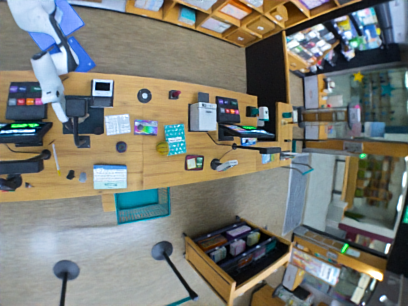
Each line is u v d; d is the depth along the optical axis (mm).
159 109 1157
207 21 2022
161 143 1114
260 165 1747
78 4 1353
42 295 1339
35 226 1376
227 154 1497
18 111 664
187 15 1943
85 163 929
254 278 1604
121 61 1791
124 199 1332
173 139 1212
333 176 5753
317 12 1516
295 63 2954
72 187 890
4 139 450
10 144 684
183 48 2186
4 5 993
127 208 1348
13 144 694
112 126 994
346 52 2502
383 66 2586
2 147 659
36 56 463
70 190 884
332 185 5790
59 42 514
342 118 2174
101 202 1781
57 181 841
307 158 4237
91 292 1680
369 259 2573
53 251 1469
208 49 2395
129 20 1771
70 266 1543
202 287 2657
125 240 1937
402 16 1333
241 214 2987
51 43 820
